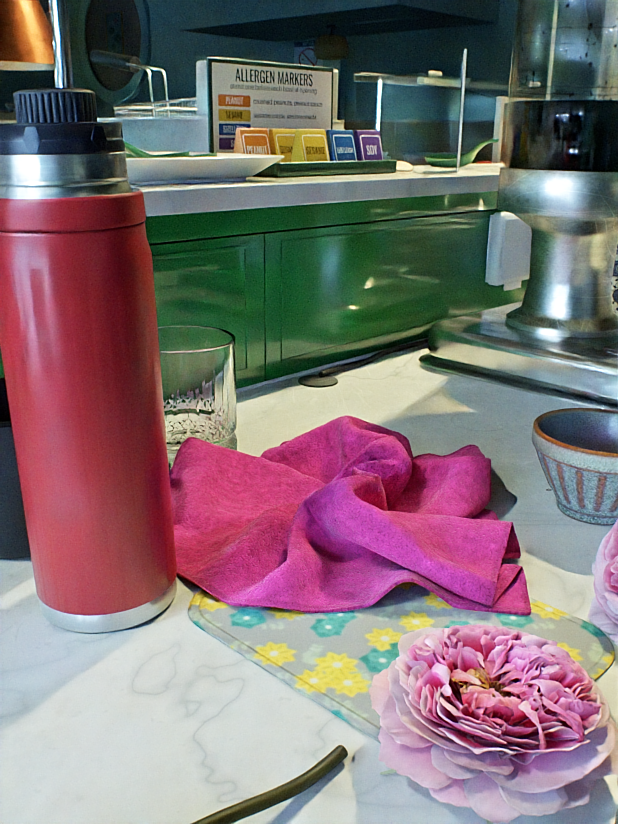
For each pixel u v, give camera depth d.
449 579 0.449
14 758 0.338
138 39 10.603
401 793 0.323
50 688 0.382
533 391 0.825
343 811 0.314
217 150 0.941
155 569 0.429
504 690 0.326
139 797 0.320
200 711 0.368
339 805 0.317
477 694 0.311
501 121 1.674
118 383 0.386
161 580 0.435
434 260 1.009
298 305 0.856
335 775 0.332
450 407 0.783
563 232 0.856
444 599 0.446
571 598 0.462
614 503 0.532
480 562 0.469
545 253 0.879
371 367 0.913
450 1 6.601
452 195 1.004
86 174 0.360
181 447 0.605
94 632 0.423
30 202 0.353
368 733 0.354
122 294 0.377
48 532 0.407
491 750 0.306
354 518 0.471
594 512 0.543
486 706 0.311
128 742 0.349
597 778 0.303
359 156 0.983
